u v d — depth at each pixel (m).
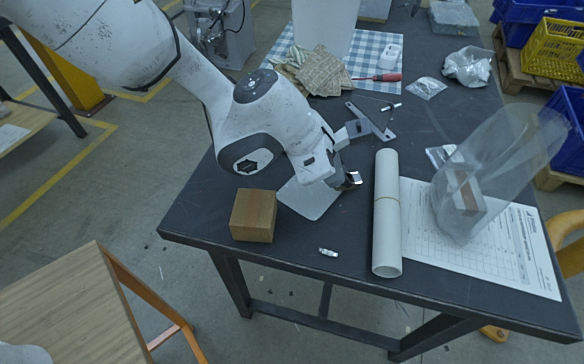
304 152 0.478
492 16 3.277
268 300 1.317
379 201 0.585
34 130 1.759
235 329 1.239
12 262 1.424
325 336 1.224
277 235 0.582
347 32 0.970
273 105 0.394
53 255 1.449
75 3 0.245
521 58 2.435
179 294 1.331
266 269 1.411
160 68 0.333
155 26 0.299
